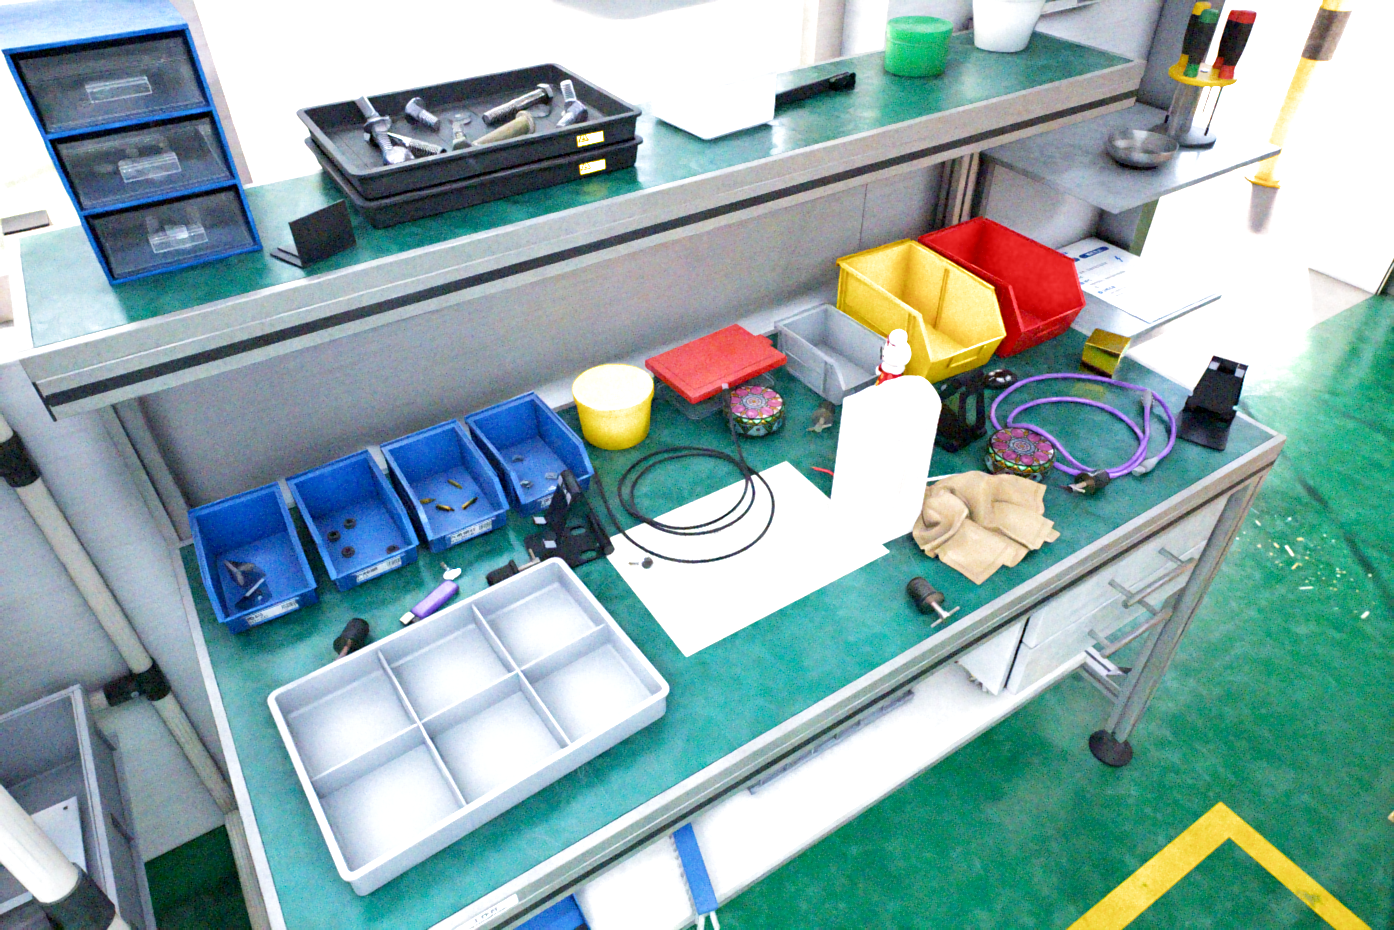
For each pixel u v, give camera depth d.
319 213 0.811
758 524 1.164
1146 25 1.714
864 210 1.571
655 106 1.094
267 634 1.032
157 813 1.436
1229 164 1.548
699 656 1.002
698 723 0.936
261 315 0.792
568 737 0.920
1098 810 1.690
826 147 1.039
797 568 1.103
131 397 0.770
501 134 0.939
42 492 1.050
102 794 0.991
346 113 0.997
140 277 0.807
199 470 1.168
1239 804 1.697
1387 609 2.058
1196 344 2.921
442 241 0.859
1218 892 1.571
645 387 1.269
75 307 0.769
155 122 0.884
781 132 1.072
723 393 1.293
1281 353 2.875
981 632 1.064
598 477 1.232
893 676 0.996
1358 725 1.825
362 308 0.838
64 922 0.661
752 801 1.495
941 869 1.607
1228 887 1.578
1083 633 1.303
